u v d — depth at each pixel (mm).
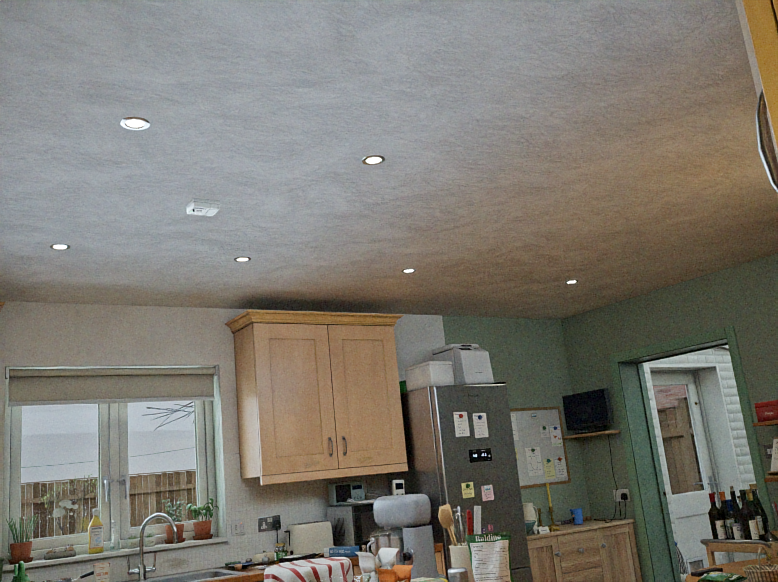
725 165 3255
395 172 2979
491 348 5988
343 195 3166
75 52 1985
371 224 3563
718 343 5358
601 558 5446
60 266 3728
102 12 1834
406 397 5045
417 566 2978
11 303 4259
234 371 4839
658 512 5743
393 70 2227
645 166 3175
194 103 2303
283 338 4704
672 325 5524
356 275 4429
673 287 5532
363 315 4996
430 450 4792
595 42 2184
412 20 1991
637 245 4381
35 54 1976
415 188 3167
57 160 2590
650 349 5656
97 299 4394
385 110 2466
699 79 2466
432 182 3120
